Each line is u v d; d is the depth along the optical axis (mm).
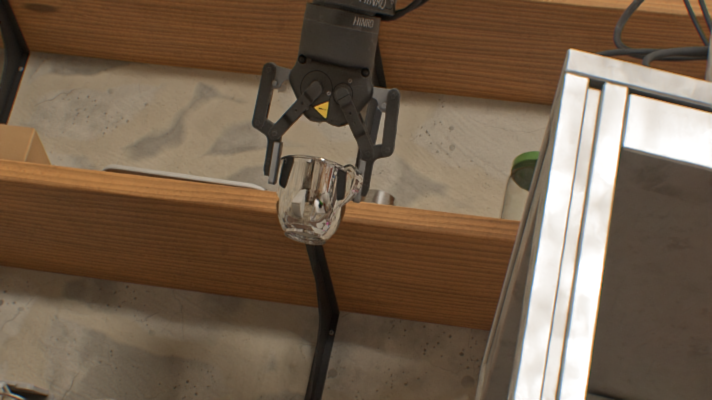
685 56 1398
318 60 1759
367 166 1787
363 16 1753
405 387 2323
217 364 2377
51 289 2468
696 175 1073
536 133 2483
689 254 1215
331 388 2337
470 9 2373
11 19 2610
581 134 1069
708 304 1259
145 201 2274
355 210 2214
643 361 1341
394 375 2334
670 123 1078
